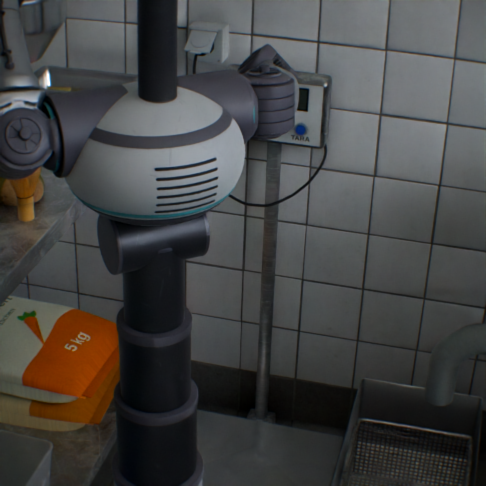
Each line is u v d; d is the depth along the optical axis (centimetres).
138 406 151.1
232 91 135.9
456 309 239.5
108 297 264.8
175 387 150.2
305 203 236.9
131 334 145.1
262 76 139.7
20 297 272.8
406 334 246.3
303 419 266.9
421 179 226.4
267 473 238.3
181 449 155.4
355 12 212.4
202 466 162.9
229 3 218.8
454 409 235.2
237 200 228.4
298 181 234.7
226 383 267.8
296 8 215.3
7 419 232.2
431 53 212.1
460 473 228.2
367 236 236.9
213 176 128.1
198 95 133.2
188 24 223.6
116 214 128.8
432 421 238.4
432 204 228.5
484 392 248.3
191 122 127.6
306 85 212.6
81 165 127.3
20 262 162.1
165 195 125.8
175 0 123.4
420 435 226.0
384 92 219.1
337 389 259.5
